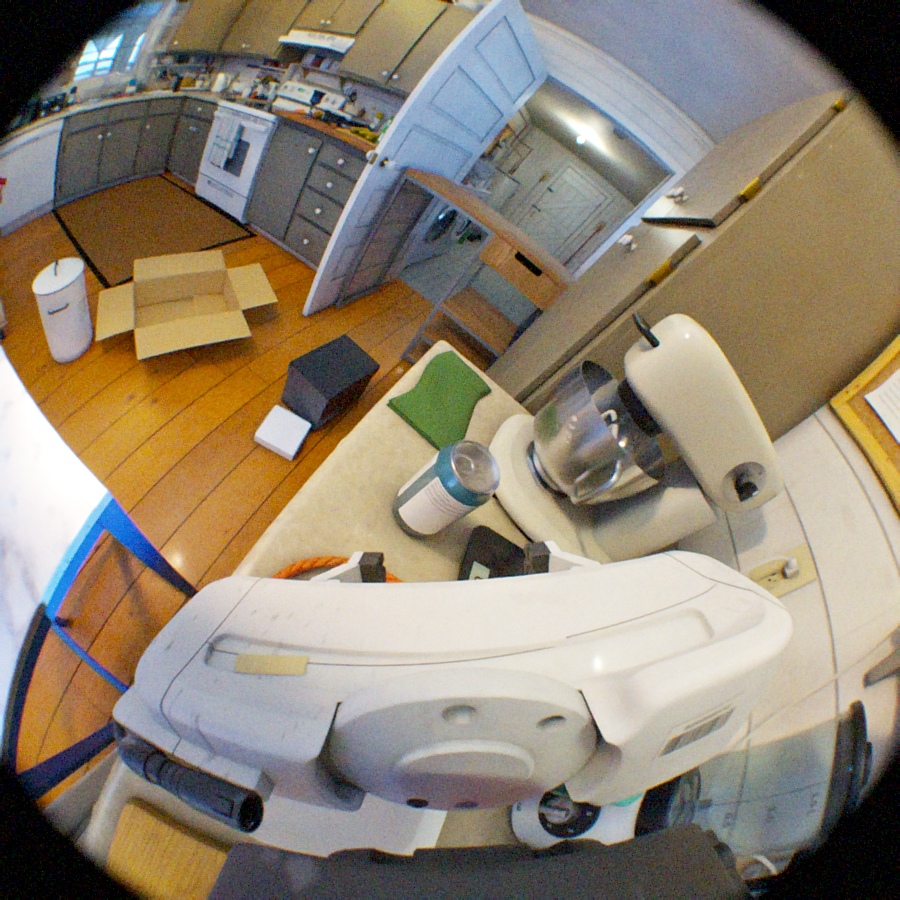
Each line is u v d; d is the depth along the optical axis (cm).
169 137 125.4
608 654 6.6
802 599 25.3
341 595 10.0
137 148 105.8
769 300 32.3
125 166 109.3
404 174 124.9
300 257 194.2
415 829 16.3
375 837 14.4
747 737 17.2
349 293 195.9
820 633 19.2
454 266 338.3
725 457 31.1
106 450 78.3
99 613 54.2
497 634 7.8
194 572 83.0
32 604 8.1
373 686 5.2
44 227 64.5
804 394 36.9
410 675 5.1
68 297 57.3
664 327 31.8
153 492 85.5
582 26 62.8
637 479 35.4
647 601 8.1
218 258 129.3
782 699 18.4
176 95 89.2
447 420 48.1
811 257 23.4
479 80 87.7
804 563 27.8
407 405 44.8
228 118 110.5
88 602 53.0
